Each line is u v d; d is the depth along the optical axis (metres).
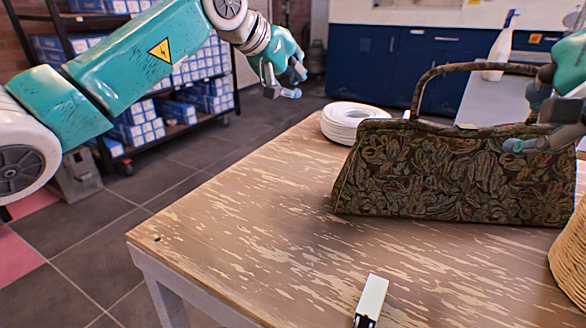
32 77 0.277
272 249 0.405
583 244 0.317
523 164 0.406
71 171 1.739
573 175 0.404
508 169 0.410
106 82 0.302
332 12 3.084
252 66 0.468
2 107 0.245
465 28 2.577
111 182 2.011
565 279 0.336
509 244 0.410
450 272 0.369
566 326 0.308
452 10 2.543
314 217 0.463
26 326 1.128
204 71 2.401
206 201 0.501
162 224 0.451
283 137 0.730
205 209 0.482
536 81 0.259
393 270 0.372
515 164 0.407
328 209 0.480
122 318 1.154
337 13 3.062
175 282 0.403
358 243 0.413
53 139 0.271
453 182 0.424
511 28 1.058
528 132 0.392
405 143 0.414
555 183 0.410
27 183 0.275
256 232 0.434
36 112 0.265
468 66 0.358
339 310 0.325
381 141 0.417
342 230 0.437
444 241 0.416
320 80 4.375
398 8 2.767
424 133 0.408
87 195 1.866
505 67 0.354
